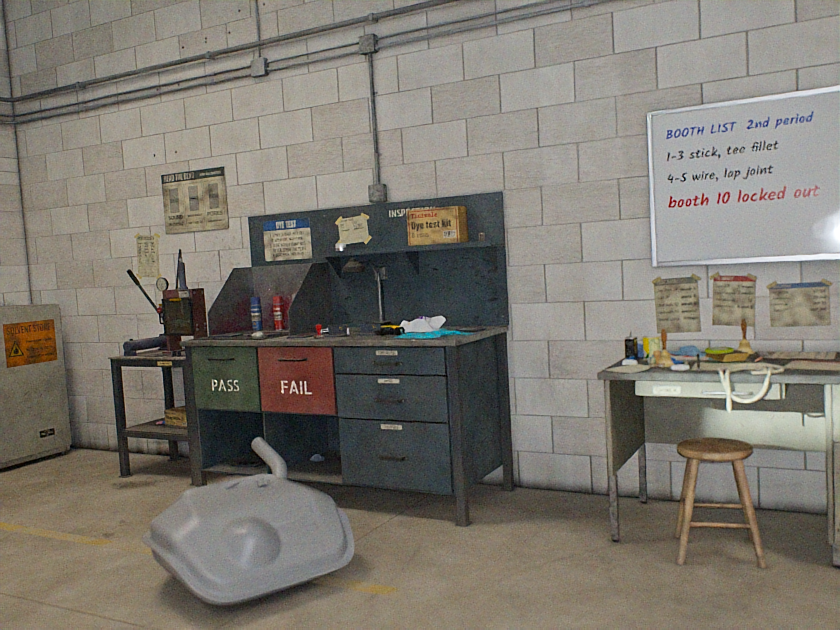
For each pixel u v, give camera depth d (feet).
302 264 16.006
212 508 10.291
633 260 12.984
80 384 19.634
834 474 9.808
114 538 12.817
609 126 12.960
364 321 15.451
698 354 10.607
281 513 10.498
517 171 13.775
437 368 12.349
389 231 14.996
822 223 11.609
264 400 14.042
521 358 14.071
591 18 12.931
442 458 12.459
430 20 14.278
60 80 18.940
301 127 15.811
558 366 13.762
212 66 16.728
